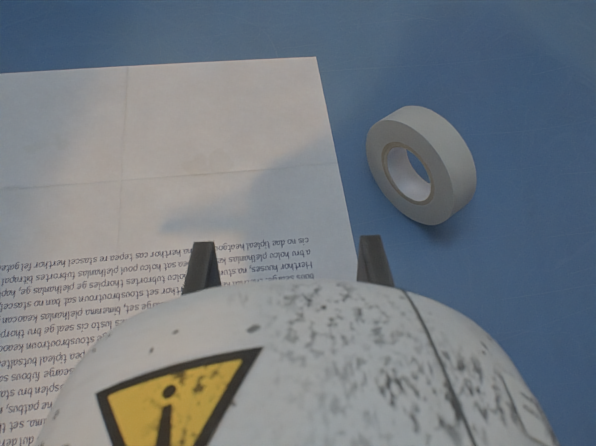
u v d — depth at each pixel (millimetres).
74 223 285
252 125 329
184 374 50
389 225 299
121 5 380
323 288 62
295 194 305
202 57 357
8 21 363
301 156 319
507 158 331
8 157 304
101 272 271
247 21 380
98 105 329
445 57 375
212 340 54
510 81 368
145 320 62
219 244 284
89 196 294
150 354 55
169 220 290
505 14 407
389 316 58
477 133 340
